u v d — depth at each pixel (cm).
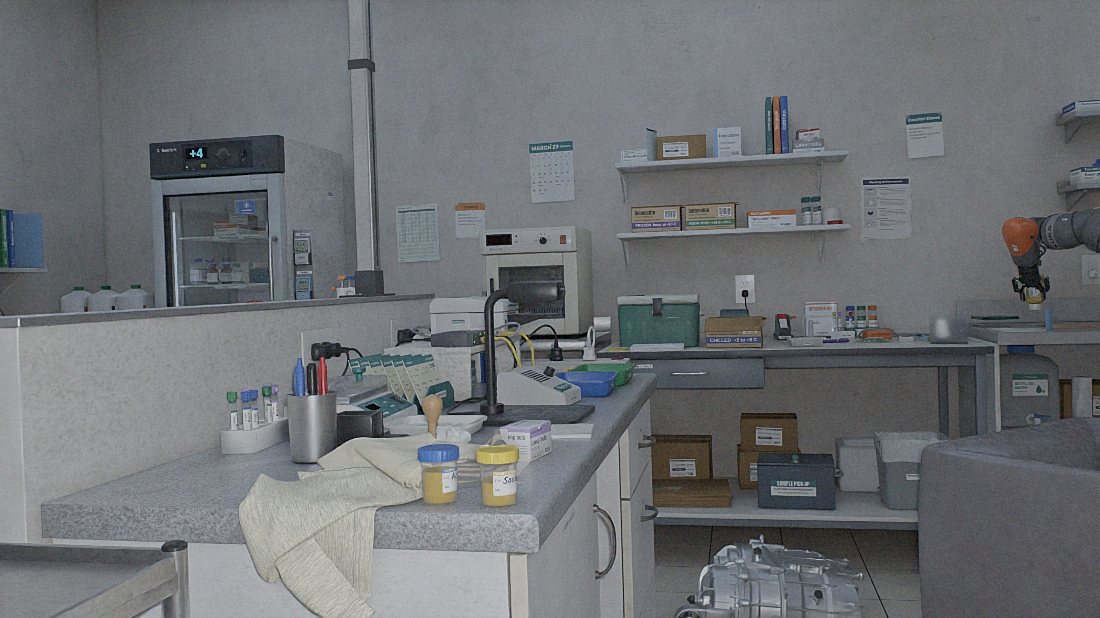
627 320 371.5
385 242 449.5
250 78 461.9
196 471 122.8
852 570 281.1
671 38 419.4
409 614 99.1
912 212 400.4
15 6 424.1
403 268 448.0
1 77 414.9
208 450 138.8
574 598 122.7
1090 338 327.9
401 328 221.5
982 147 394.0
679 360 351.8
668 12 419.4
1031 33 389.0
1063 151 387.6
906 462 346.7
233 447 135.2
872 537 390.5
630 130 424.2
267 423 141.5
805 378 411.1
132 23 474.5
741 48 413.2
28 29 431.6
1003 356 371.1
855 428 407.3
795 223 392.8
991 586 201.2
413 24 443.9
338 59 452.1
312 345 174.2
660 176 421.9
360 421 134.8
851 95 404.3
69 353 112.1
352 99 208.1
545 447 126.2
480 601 97.4
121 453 121.0
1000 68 391.8
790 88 409.4
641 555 203.2
